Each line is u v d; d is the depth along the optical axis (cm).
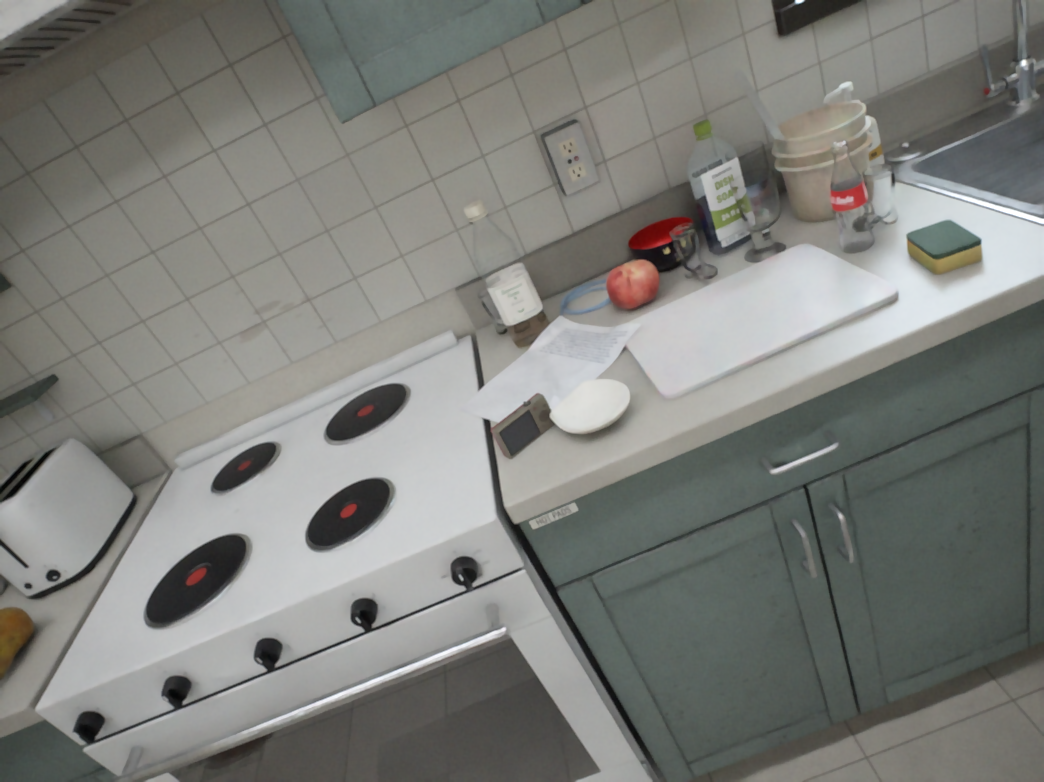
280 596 91.7
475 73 118.2
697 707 116.8
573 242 133.8
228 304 132.8
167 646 92.8
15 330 129.6
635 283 113.3
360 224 128.6
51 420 139.3
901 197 111.9
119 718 96.1
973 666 121.6
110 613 107.0
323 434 129.3
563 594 98.2
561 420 93.3
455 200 128.7
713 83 124.1
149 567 114.5
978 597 112.3
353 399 136.2
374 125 120.3
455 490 95.5
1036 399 91.8
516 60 118.0
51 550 116.7
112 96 112.4
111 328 132.0
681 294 115.7
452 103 120.2
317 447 126.4
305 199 125.0
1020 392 91.3
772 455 91.0
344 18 84.1
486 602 92.9
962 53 126.9
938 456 94.6
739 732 122.3
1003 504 101.9
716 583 101.9
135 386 138.7
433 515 92.6
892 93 127.2
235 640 91.3
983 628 116.9
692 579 100.8
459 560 88.2
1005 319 85.0
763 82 125.1
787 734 124.1
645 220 133.4
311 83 115.6
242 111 116.3
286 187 123.5
